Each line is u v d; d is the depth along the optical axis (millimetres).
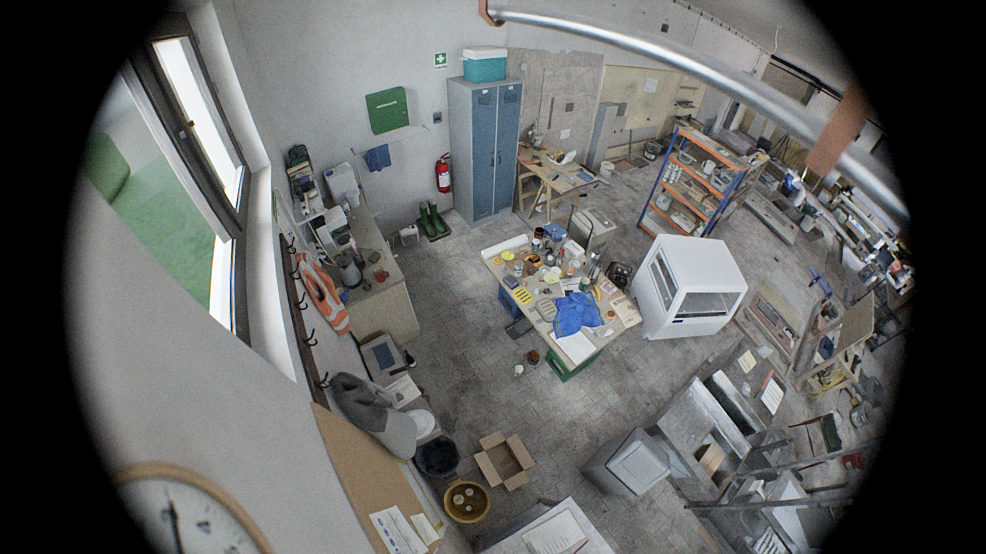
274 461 435
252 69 1517
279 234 1289
